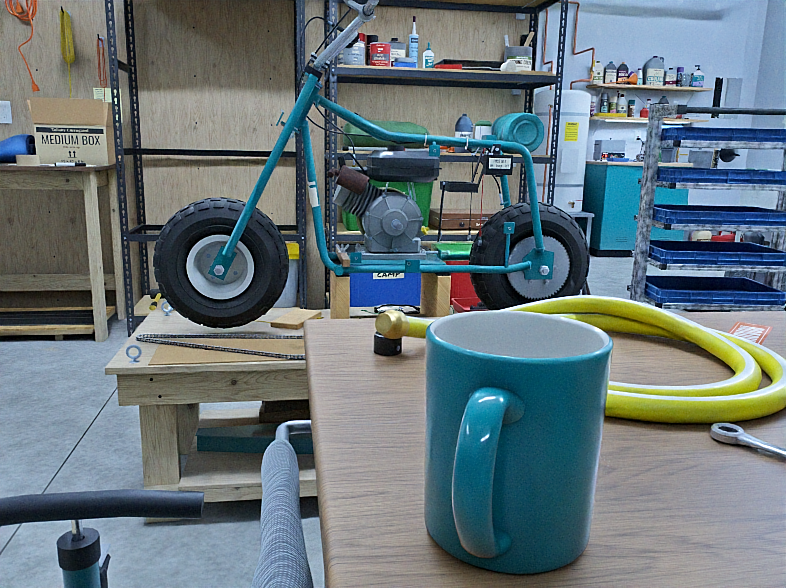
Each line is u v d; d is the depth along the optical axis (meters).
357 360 0.551
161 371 1.597
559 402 0.255
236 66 3.656
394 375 0.517
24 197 3.636
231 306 1.804
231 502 1.848
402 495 0.338
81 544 0.696
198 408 2.107
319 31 3.682
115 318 3.758
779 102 6.470
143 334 1.805
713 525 0.317
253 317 1.828
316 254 3.954
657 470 0.371
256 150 3.770
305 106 1.762
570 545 0.276
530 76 3.445
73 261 3.749
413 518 0.317
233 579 1.520
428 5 3.716
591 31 6.402
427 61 3.658
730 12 6.573
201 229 1.744
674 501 0.338
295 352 1.711
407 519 0.316
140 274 3.822
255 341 1.799
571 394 0.256
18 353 3.102
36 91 3.530
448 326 0.311
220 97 3.678
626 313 0.633
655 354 0.586
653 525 0.316
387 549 0.292
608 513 0.325
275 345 1.767
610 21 6.409
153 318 2.029
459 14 3.778
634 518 0.321
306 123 1.763
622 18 6.421
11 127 3.549
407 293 3.653
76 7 3.472
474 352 0.258
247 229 1.761
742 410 0.432
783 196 3.157
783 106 6.419
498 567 0.273
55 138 3.275
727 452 0.395
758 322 0.707
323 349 0.579
